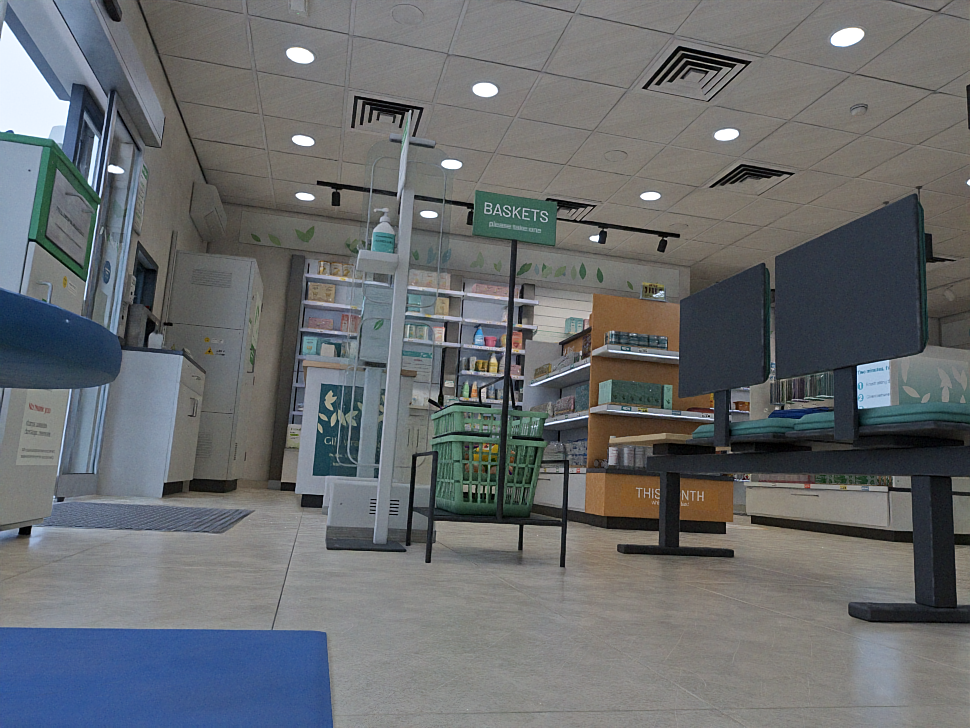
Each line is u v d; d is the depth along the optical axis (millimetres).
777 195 6337
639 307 4397
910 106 4783
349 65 4697
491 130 5465
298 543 2218
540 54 4456
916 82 4513
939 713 820
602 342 4306
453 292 7461
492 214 2113
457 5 4037
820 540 4006
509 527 3533
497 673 876
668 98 4863
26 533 2020
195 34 4461
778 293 1821
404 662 901
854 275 1562
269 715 653
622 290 8226
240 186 6871
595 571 1960
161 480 4349
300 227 7448
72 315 314
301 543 2223
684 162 5806
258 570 1605
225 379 5603
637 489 3944
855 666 1026
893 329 1440
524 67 4607
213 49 4613
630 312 4378
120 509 3119
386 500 2256
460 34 4301
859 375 5067
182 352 4476
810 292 1700
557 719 720
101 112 3986
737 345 1981
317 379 4310
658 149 5609
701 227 7217
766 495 5467
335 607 1231
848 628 1325
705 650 1071
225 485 5553
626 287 8244
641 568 2099
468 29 4248
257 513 3451
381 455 2275
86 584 1307
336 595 1348
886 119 4969
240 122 5579
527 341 5894
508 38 4312
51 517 2544
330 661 885
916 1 3784
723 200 6515
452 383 7479
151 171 4843
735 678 920
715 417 2080
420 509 2207
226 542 2126
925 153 5416
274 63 4730
